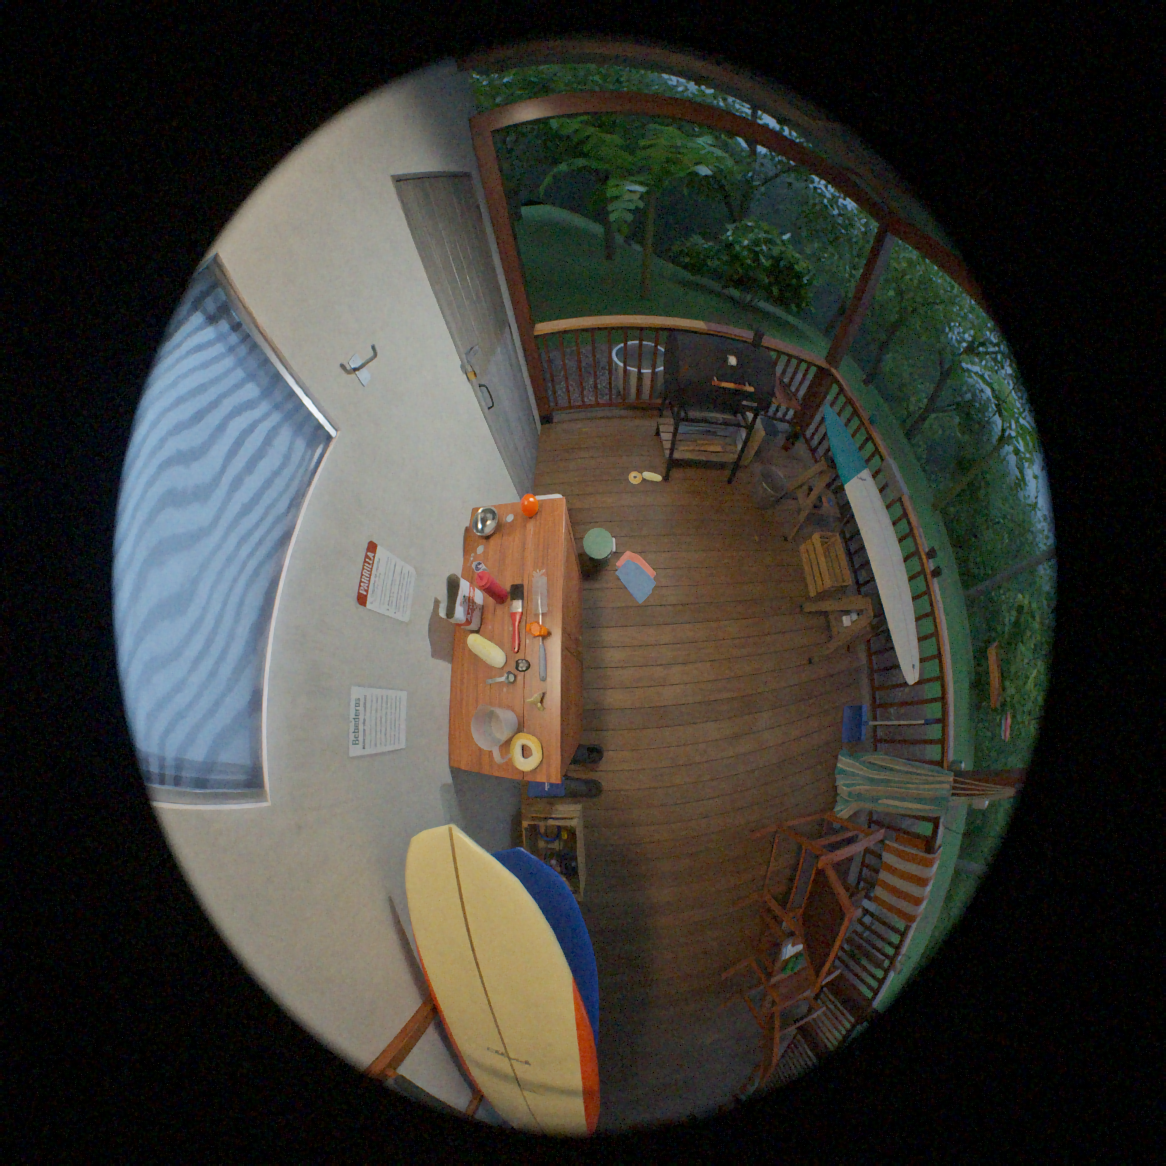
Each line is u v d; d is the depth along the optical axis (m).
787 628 1.619
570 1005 0.202
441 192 0.364
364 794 0.389
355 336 0.342
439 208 0.405
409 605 0.672
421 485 0.723
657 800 1.390
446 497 0.878
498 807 1.114
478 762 0.772
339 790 0.323
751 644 1.623
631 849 1.296
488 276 0.949
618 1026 0.620
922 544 0.780
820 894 0.527
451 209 0.466
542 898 0.571
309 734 0.288
